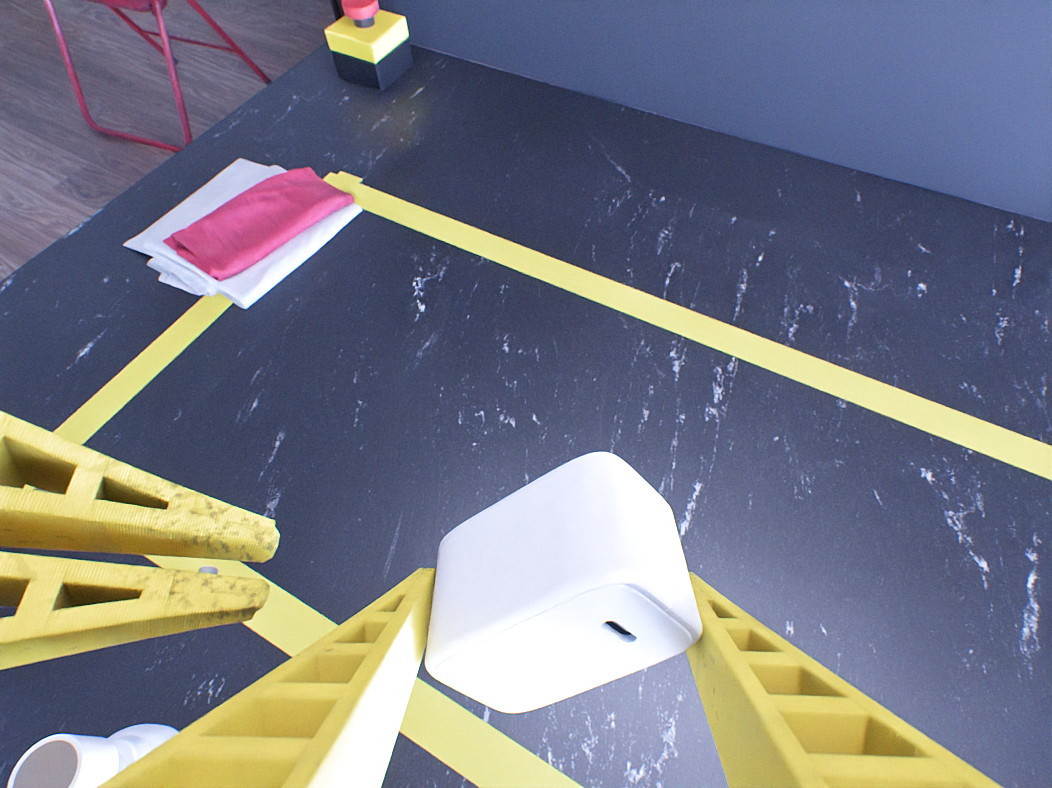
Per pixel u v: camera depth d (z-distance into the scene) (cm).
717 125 65.2
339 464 45.4
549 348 50.7
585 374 49.1
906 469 43.8
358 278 55.7
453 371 49.7
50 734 36.4
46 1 181.3
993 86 51.0
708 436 45.7
